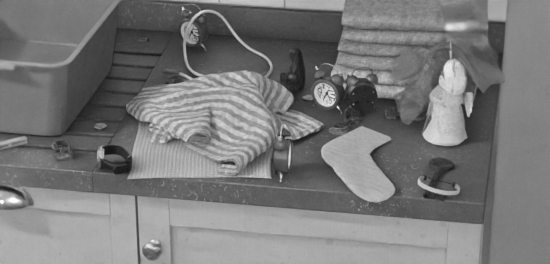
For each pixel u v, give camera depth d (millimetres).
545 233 3352
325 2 3194
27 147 2833
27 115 2832
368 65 2950
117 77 3081
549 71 3184
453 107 2793
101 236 2821
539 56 3174
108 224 2807
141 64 3130
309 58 3151
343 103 2969
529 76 3197
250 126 2806
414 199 2650
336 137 2846
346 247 2742
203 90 2858
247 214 2738
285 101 2911
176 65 3125
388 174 2722
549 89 3202
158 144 2823
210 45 3210
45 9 3108
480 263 2723
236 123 2818
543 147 3262
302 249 2760
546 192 3308
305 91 3016
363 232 2714
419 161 2763
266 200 2701
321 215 2713
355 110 2942
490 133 2856
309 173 2727
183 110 2871
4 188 2792
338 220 2712
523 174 3298
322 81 2907
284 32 3228
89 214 2804
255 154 2744
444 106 2794
